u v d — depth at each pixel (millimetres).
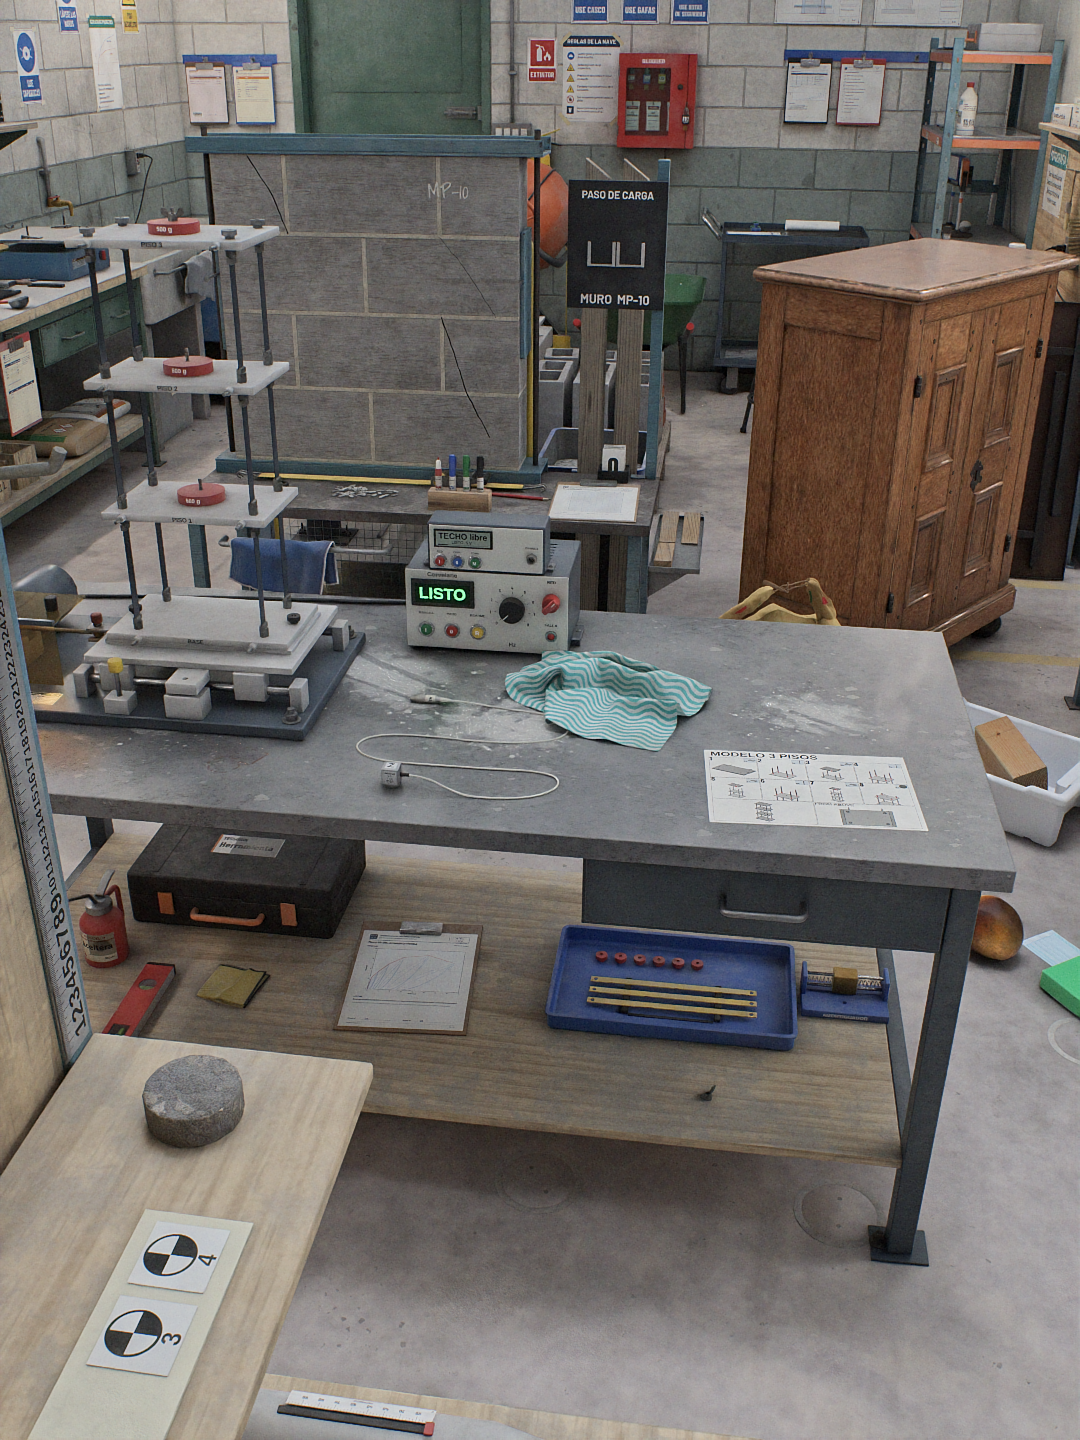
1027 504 4762
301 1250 695
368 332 3581
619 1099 2178
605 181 3429
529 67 7167
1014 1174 2299
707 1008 2362
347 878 2630
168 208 7441
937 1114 2005
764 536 3880
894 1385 1934
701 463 6102
